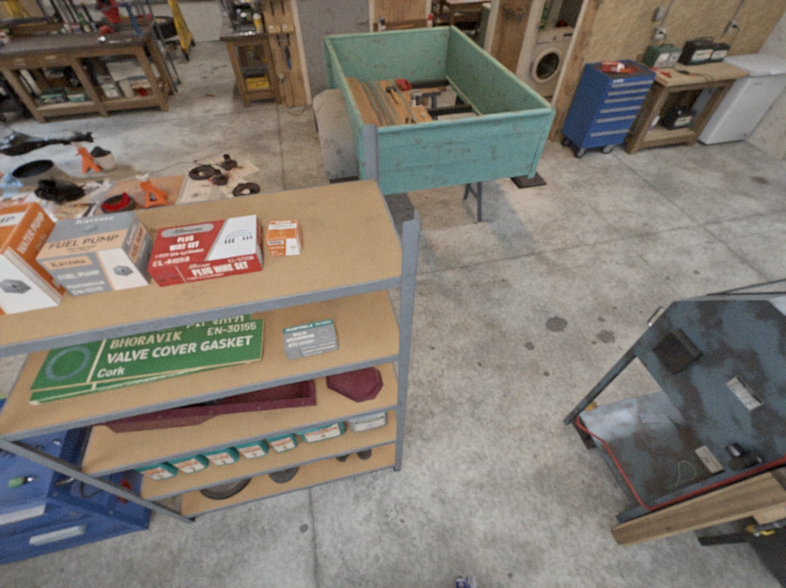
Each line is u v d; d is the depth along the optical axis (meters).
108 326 0.796
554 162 4.351
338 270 0.899
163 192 3.917
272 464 1.686
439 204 3.832
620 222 3.616
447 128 2.405
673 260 3.266
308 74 5.166
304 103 5.436
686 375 1.422
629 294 3.013
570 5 5.063
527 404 2.407
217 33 7.401
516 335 2.760
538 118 2.500
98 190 4.044
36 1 6.499
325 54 3.600
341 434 1.760
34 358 1.161
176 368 1.102
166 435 1.378
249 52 6.290
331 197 1.098
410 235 0.782
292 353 1.123
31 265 0.777
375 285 0.883
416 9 4.881
